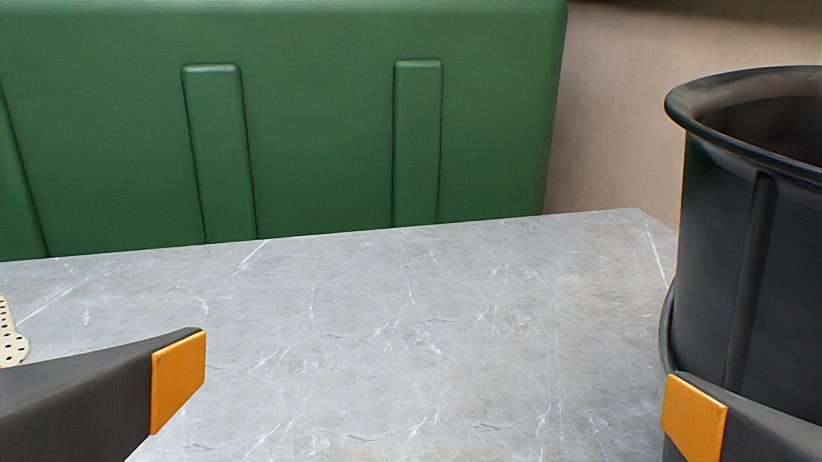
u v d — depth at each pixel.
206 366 0.479
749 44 0.790
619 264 0.665
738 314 0.207
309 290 0.596
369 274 0.630
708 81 0.305
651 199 1.025
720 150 0.200
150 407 0.099
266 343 0.510
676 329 0.278
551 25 0.870
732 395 0.099
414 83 0.835
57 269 0.625
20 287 0.588
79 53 0.711
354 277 0.624
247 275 0.622
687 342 0.258
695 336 0.247
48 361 0.085
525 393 0.456
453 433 0.415
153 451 0.393
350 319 0.548
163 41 0.732
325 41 0.787
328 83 0.813
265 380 0.464
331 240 0.708
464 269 0.646
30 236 0.778
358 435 0.411
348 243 0.701
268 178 0.848
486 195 0.965
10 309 0.550
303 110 0.819
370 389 0.457
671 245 0.715
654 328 0.545
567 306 0.578
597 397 0.454
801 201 0.171
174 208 0.829
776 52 0.750
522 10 0.847
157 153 0.789
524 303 0.582
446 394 0.453
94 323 0.532
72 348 0.496
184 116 0.778
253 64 0.774
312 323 0.541
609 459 0.395
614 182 1.127
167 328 0.528
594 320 0.555
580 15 1.183
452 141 0.905
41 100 0.721
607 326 0.546
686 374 0.113
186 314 0.550
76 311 0.550
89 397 0.080
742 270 0.200
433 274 0.633
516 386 0.464
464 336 0.527
